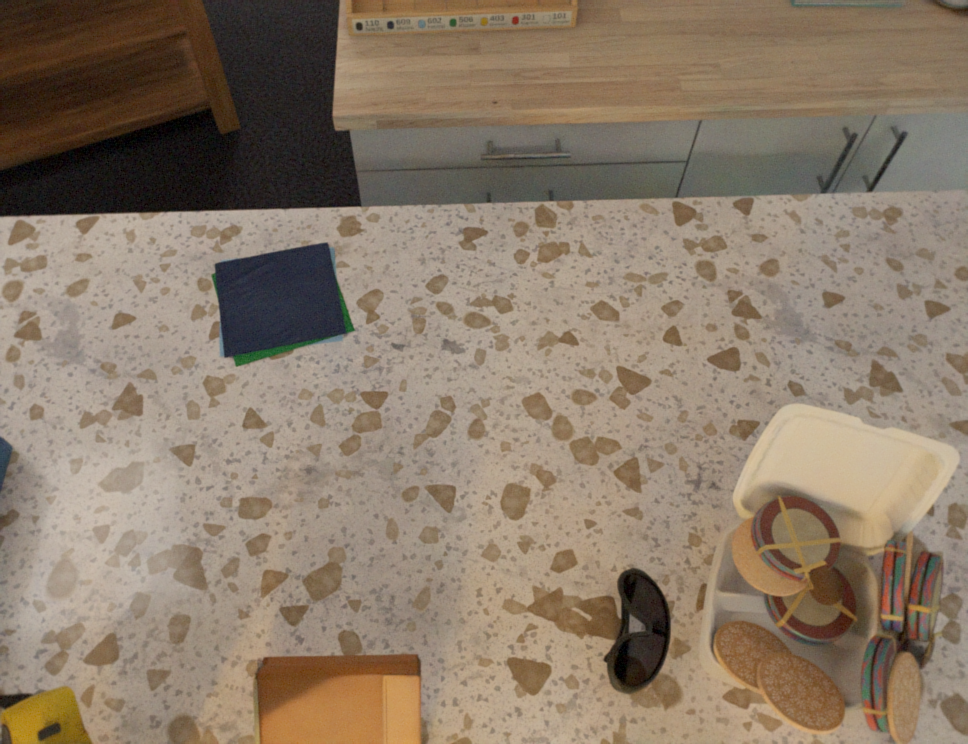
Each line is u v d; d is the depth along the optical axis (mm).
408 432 1127
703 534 1050
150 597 1011
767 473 1005
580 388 1162
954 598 1006
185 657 973
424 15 1501
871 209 1333
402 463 1103
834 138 1549
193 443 1120
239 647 979
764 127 1519
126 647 980
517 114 1433
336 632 988
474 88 1454
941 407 1144
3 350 1199
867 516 997
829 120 1510
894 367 1178
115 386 1167
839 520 1008
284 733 855
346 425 1133
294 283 1256
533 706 944
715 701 946
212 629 990
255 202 2453
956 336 1205
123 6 2307
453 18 1509
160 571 1027
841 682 954
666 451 1110
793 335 1207
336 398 1155
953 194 1349
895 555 924
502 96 1443
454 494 1079
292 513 1067
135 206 2447
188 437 1124
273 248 1296
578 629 989
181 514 1066
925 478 914
